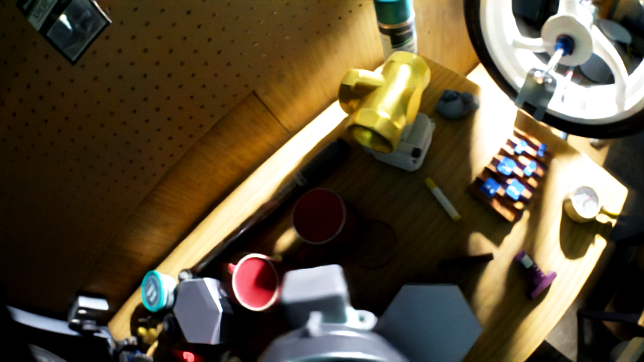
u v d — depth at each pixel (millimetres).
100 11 147
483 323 272
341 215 307
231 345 313
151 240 392
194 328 263
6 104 82
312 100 511
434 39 672
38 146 143
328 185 441
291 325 93
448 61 807
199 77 302
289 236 406
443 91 492
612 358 151
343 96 331
